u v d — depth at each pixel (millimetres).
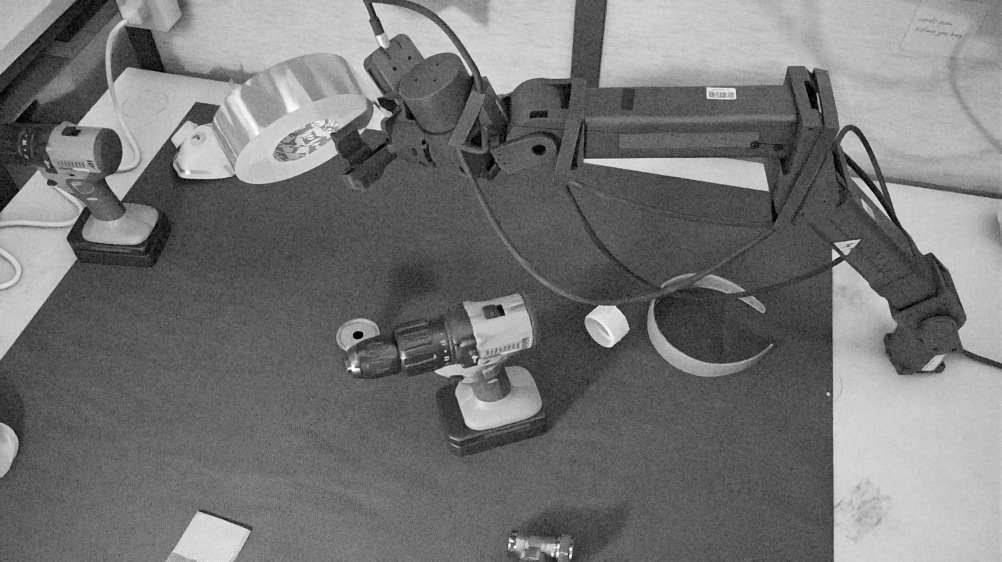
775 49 1125
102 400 997
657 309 1072
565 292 819
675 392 992
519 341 825
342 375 1014
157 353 1039
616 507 901
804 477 920
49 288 1111
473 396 921
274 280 1112
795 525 885
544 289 1096
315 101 820
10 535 891
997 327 1048
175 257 1141
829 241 846
